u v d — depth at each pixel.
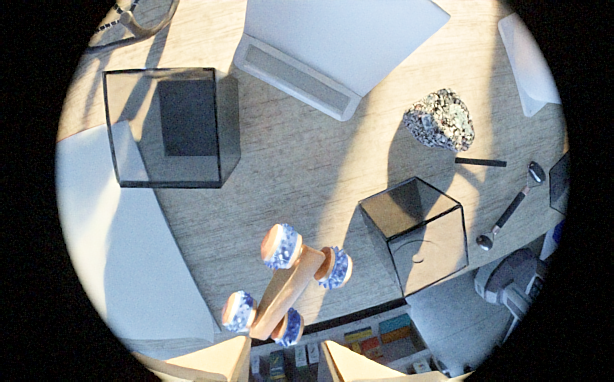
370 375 0.054
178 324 0.273
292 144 0.228
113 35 0.174
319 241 0.266
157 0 0.172
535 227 0.321
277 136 0.223
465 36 0.217
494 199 0.286
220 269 0.261
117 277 0.240
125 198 0.215
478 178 0.272
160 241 0.234
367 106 0.226
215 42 0.191
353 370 0.057
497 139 0.259
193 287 0.257
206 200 0.233
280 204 0.246
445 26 0.212
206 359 0.055
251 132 0.219
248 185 0.234
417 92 0.229
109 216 0.218
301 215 0.253
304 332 1.588
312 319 0.305
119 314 0.258
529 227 0.317
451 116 0.214
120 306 0.254
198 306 0.267
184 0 0.176
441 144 0.229
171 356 1.558
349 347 1.571
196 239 0.245
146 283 0.248
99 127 0.191
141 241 0.231
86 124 0.193
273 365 1.376
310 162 0.236
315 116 0.223
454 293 1.729
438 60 0.221
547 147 0.276
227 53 0.195
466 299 1.785
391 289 0.307
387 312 1.538
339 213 0.259
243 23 0.190
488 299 1.533
